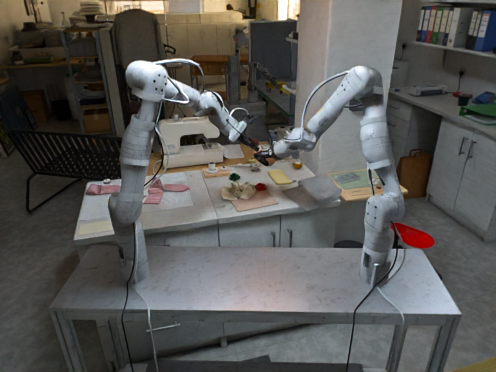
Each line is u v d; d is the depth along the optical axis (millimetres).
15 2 6414
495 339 2136
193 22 7648
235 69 3826
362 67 1191
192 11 10462
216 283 1334
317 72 2041
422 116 3622
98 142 2871
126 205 1196
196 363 1719
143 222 1669
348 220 2430
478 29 3069
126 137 1144
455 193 3157
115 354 1771
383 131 1200
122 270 1331
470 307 2353
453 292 2472
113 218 1275
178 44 7732
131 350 1912
